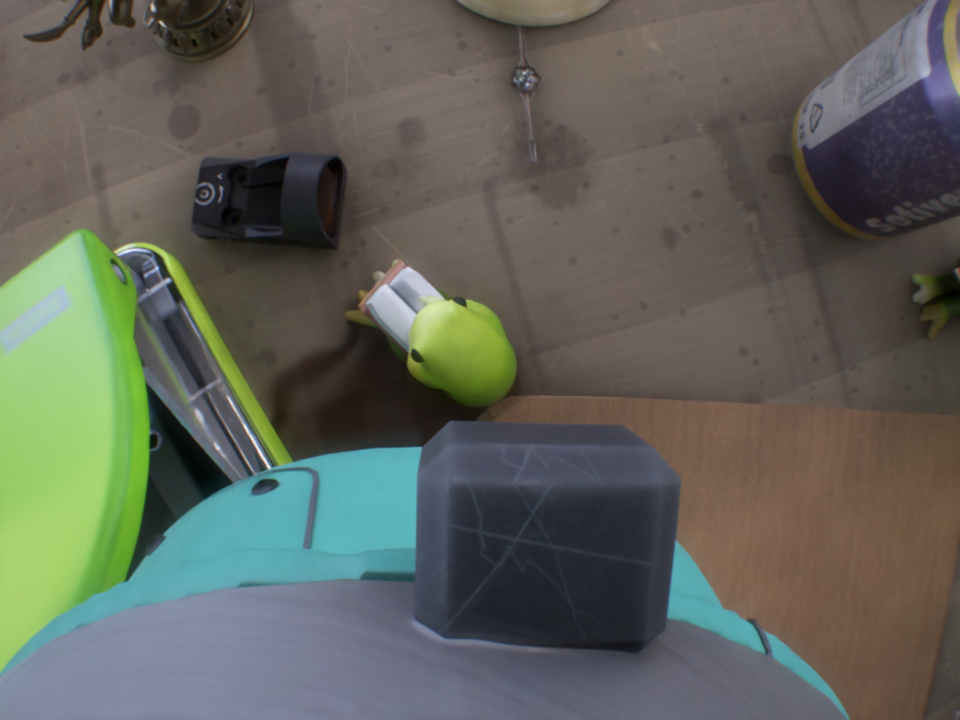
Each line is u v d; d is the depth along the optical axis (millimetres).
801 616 274
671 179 283
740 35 287
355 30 281
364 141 279
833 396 282
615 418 268
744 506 275
